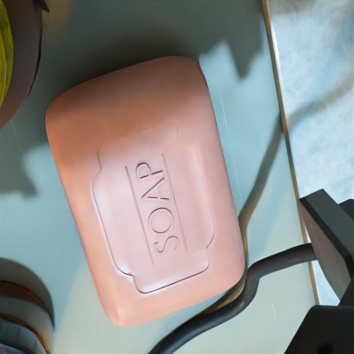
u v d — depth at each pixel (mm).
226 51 230
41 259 242
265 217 257
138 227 216
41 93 221
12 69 134
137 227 216
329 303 270
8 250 238
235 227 230
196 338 270
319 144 243
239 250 233
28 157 227
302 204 141
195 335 262
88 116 201
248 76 235
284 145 248
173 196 215
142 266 221
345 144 246
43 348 222
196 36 226
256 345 278
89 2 214
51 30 215
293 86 233
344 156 248
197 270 227
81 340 258
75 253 244
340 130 243
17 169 228
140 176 210
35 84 219
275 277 268
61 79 221
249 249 261
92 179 208
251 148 245
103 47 220
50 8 212
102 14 216
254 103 239
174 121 207
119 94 202
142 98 203
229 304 259
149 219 215
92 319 256
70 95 205
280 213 258
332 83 236
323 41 230
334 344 83
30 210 234
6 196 231
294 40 227
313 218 132
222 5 224
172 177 213
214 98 235
